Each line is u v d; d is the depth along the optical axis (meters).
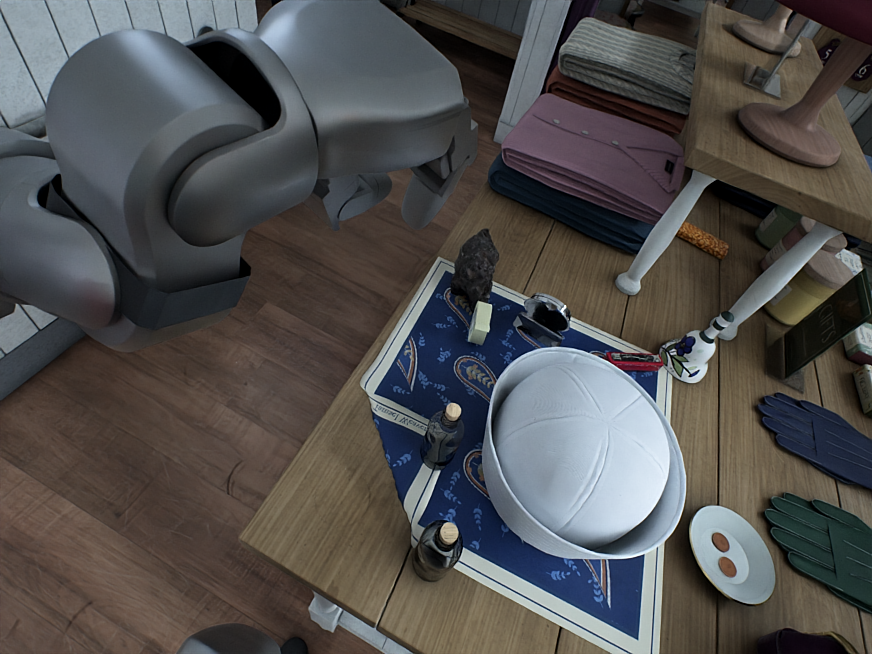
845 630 0.482
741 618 0.469
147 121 0.120
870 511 0.580
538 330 0.659
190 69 0.133
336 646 1.029
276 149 0.147
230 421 1.298
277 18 0.172
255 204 0.151
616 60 0.913
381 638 0.895
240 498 1.179
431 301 0.655
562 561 0.469
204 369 1.380
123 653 0.953
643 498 0.406
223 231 0.148
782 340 0.753
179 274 0.154
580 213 0.800
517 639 0.419
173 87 0.125
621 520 0.409
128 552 1.062
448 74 0.194
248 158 0.140
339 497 0.465
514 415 0.457
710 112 0.624
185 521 1.123
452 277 0.652
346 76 0.166
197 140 0.127
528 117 0.843
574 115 0.884
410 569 0.437
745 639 0.457
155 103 0.122
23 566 1.009
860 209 0.529
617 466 0.399
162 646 0.972
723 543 0.507
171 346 1.406
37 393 1.242
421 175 0.265
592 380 0.451
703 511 0.516
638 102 0.941
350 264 1.766
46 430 1.189
